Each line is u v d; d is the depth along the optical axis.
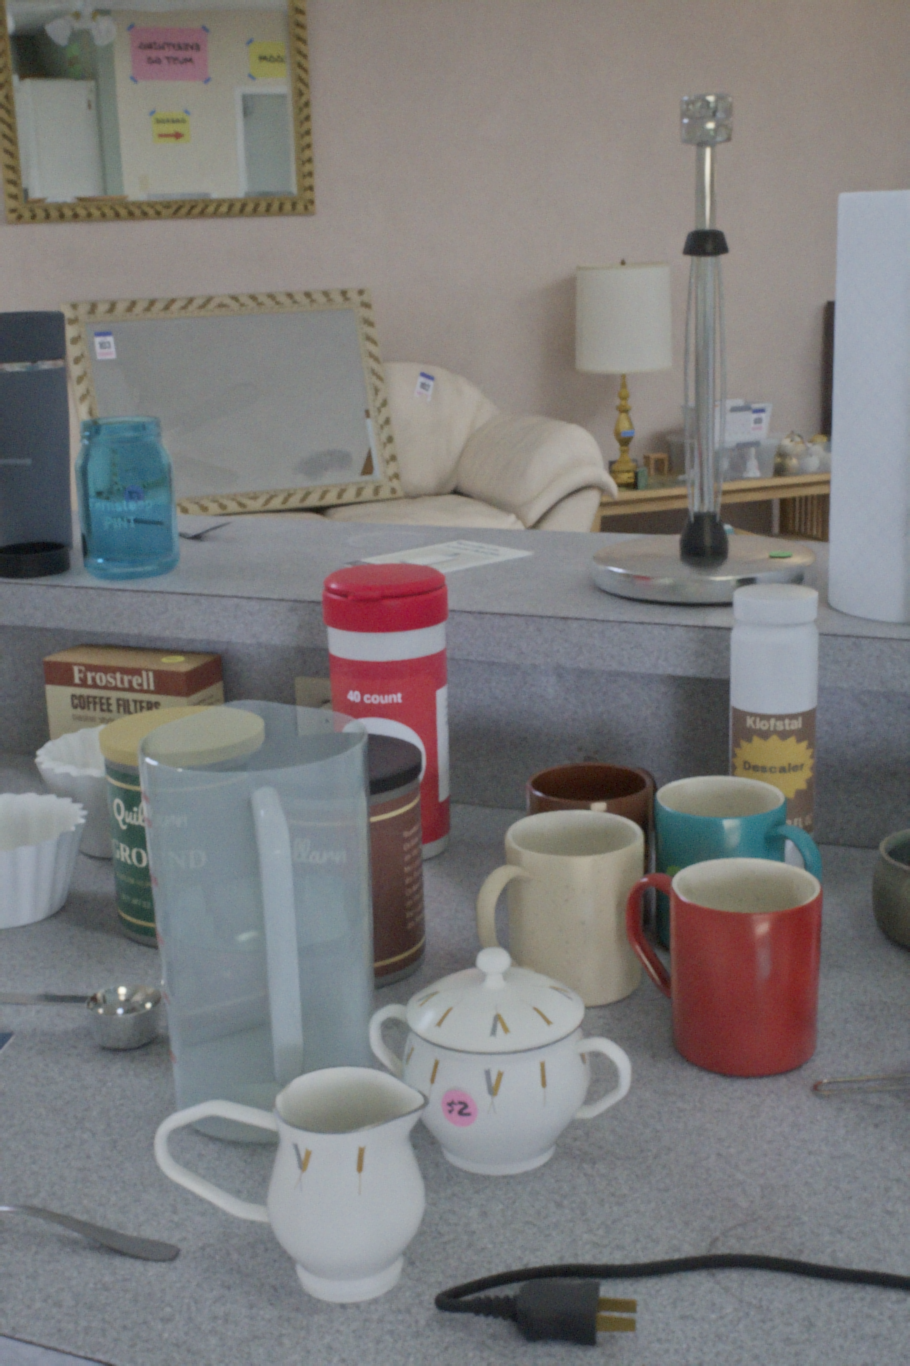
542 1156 0.846
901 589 1.202
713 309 1.300
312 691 1.396
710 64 6.409
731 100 1.258
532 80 6.172
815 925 0.917
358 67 5.933
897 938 1.071
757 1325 0.720
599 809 1.076
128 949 1.117
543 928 1.001
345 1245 0.724
